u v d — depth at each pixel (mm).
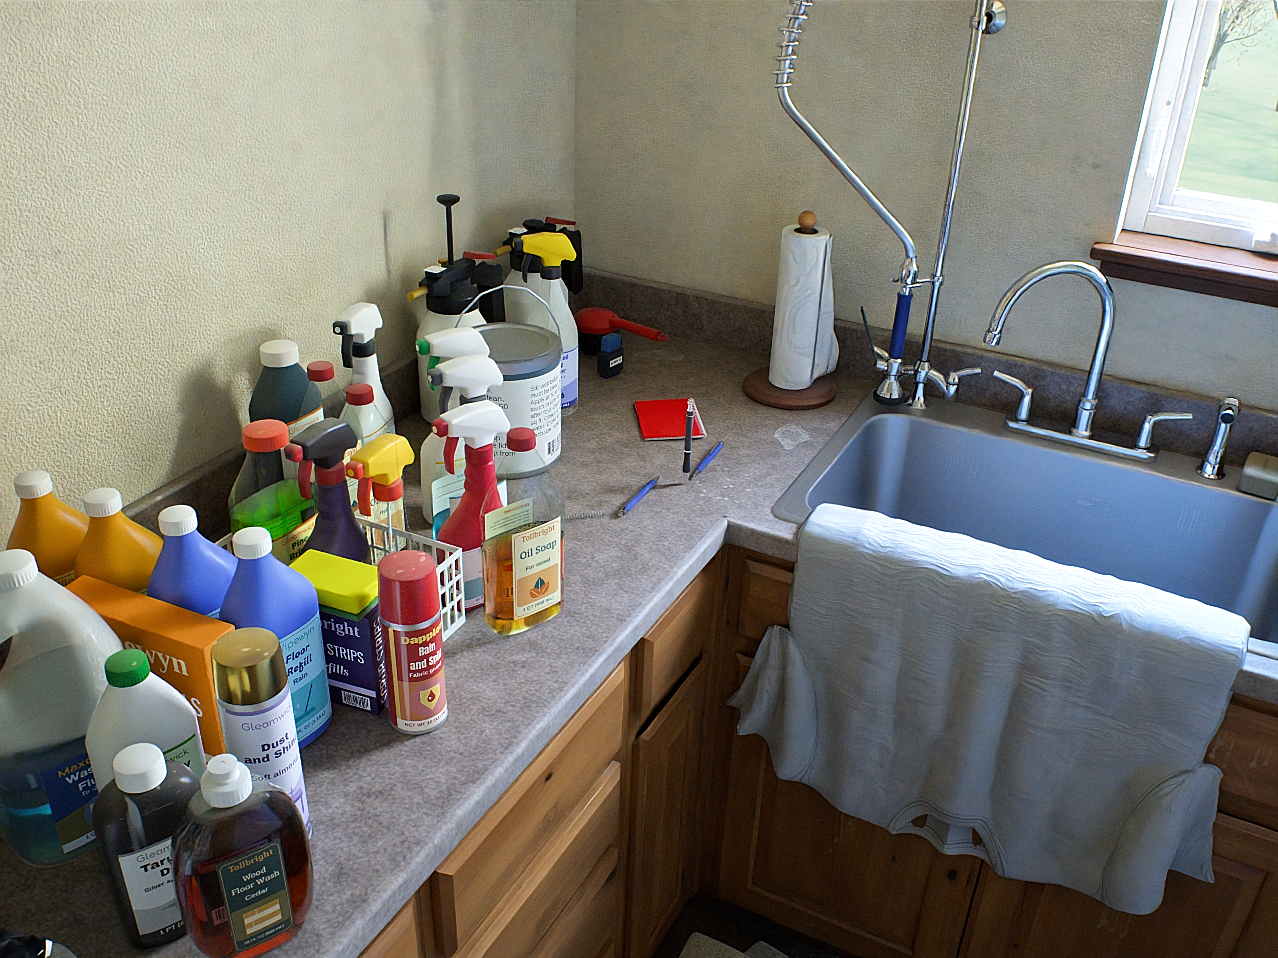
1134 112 1782
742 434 1949
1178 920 1628
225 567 1206
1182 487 1855
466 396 1491
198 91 1426
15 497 1340
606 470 1823
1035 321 1995
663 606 1546
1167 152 1881
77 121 1286
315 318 1730
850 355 2163
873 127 1985
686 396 2075
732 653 1834
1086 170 1852
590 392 2077
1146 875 1531
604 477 1803
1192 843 1556
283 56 1536
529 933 1431
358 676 1280
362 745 1256
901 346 1980
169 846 974
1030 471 1966
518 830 1321
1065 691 1536
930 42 1881
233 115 1486
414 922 1165
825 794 1805
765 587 1724
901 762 1717
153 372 1479
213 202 1495
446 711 1298
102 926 1033
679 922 2181
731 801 1947
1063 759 1584
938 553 1587
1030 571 1550
